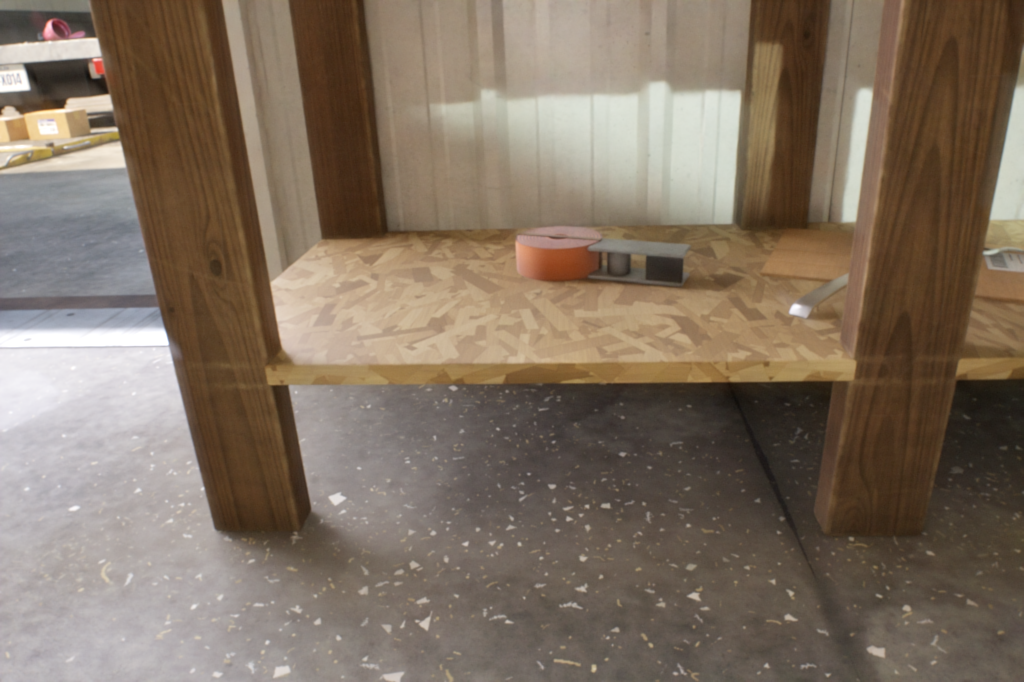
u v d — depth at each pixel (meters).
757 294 0.744
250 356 0.629
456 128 1.024
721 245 0.916
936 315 0.571
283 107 1.026
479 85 0.983
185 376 0.641
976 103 0.507
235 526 0.704
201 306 0.613
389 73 1.001
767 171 0.949
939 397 0.598
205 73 0.537
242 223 0.585
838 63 0.938
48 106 6.044
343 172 0.989
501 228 1.057
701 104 0.988
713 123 0.994
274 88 1.016
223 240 0.588
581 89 0.992
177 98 0.546
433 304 0.757
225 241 0.589
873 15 0.929
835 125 0.973
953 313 0.569
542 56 0.975
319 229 1.097
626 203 1.049
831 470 0.644
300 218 1.089
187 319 0.619
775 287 0.762
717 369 0.603
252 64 0.999
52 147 3.477
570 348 0.637
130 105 0.550
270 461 0.670
